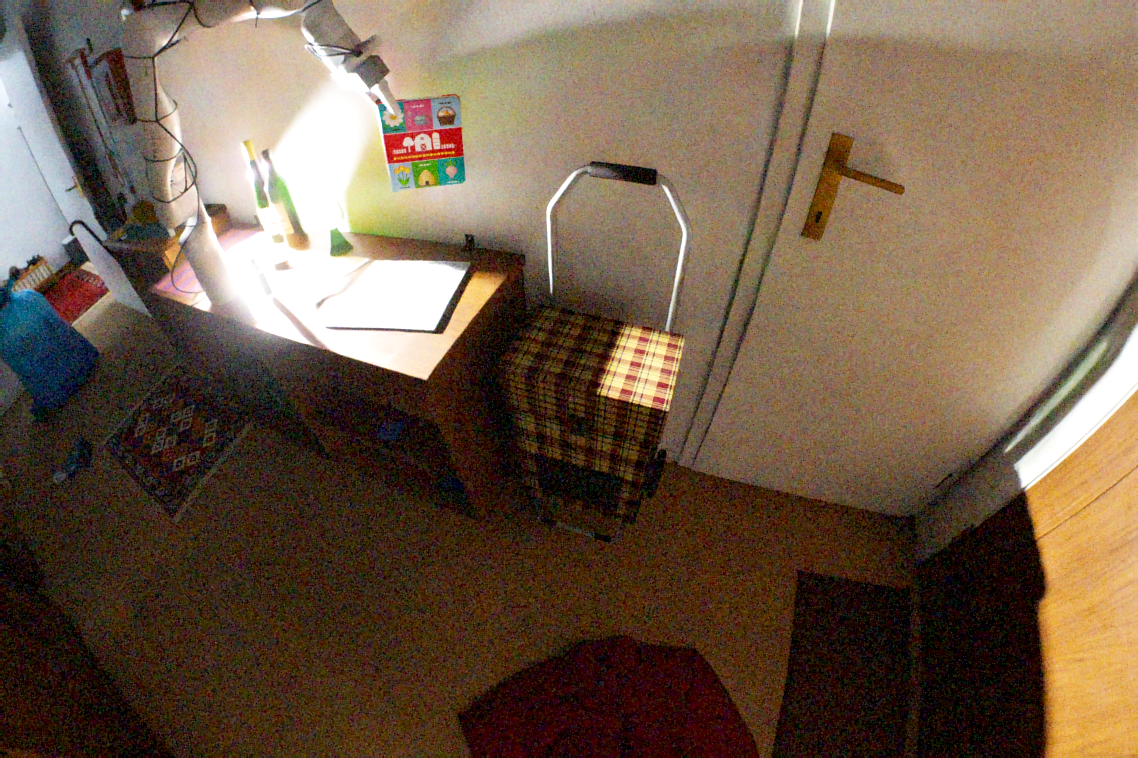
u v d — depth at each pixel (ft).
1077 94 1.061
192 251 2.585
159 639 2.863
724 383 3.548
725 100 2.081
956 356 2.461
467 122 2.683
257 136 3.271
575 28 2.040
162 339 6.335
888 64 1.528
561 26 2.051
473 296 2.914
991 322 2.171
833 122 1.866
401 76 2.538
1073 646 1.299
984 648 2.104
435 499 4.097
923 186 1.866
